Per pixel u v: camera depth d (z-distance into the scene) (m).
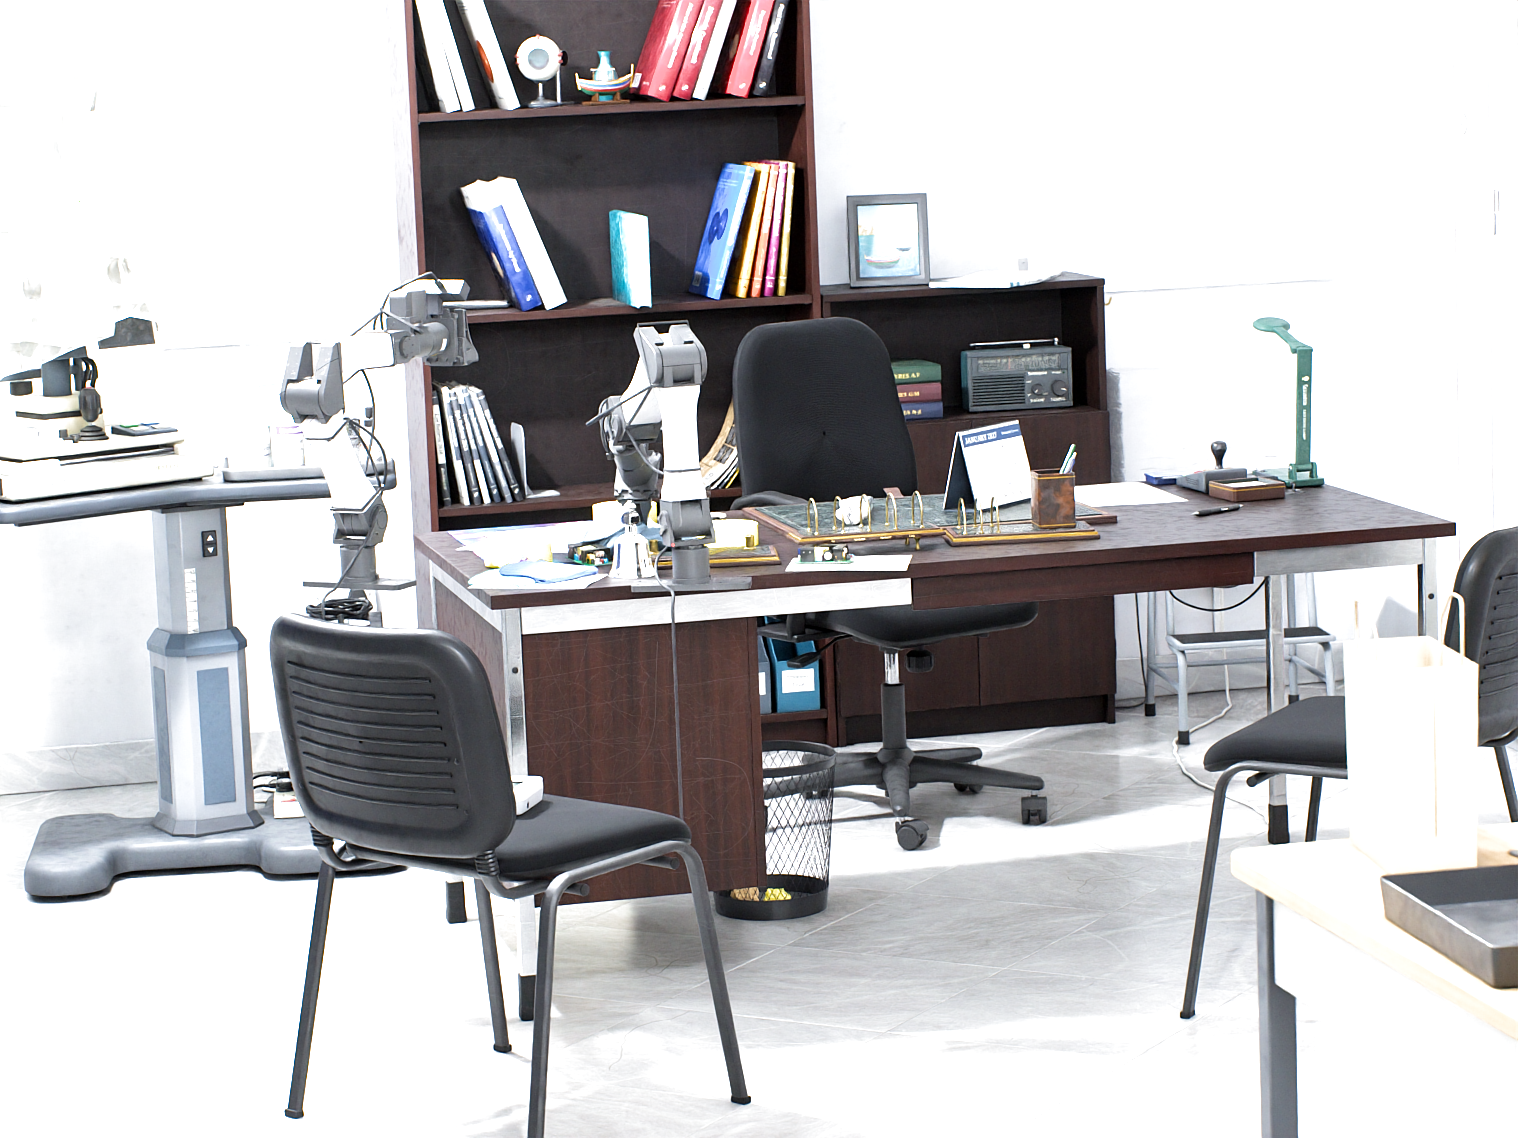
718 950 6.144
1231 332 9.468
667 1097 6.256
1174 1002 6.708
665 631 6.733
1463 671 4.288
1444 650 4.419
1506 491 8.727
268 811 8.225
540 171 8.978
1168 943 7.116
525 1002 6.748
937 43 9.196
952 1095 6.204
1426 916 4.008
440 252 8.947
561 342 9.042
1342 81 9.451
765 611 6.761
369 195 8.922
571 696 6.708
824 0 9.117
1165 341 9.431
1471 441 8.908
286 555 8.986
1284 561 6.980
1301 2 9.400
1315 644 9.612
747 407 8.207
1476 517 8.911
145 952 7.354
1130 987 6.818
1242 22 9.371
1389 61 9.238
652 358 6.564
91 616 8.897
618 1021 6.729
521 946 6.736
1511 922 4.088
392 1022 6.782
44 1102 6.370
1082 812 8.251
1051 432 9.054
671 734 6.760
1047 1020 6.625
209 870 8.031
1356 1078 6.210
